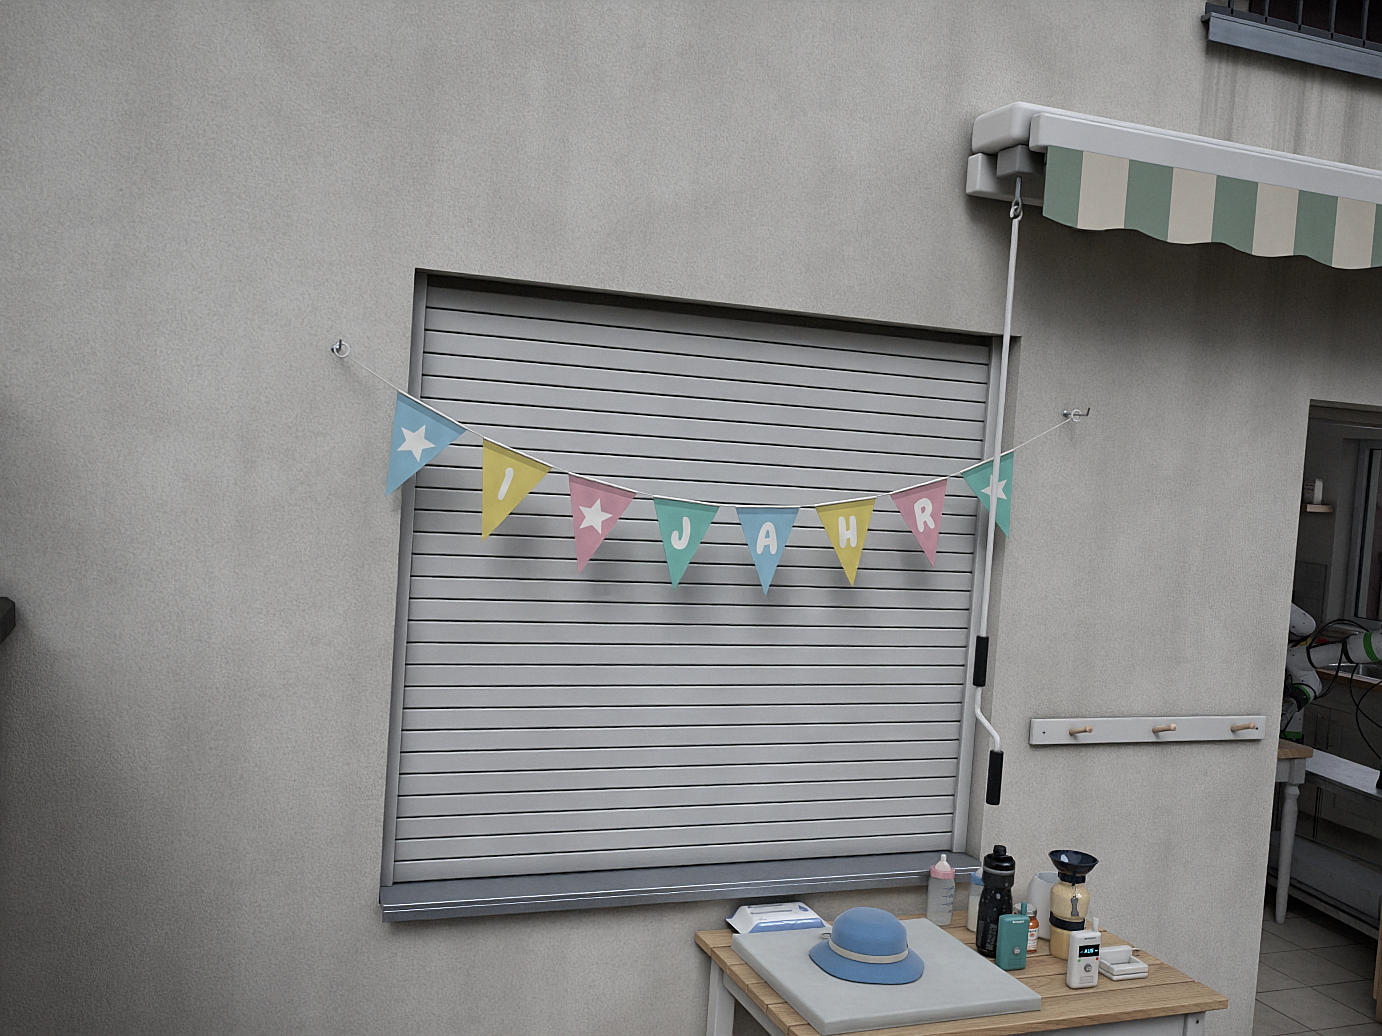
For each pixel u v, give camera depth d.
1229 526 3.269
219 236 2.364
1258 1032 4.374
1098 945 2.624
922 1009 2.403
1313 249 2.978
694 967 2.815
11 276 2.247
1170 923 3.291
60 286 2.275
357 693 2.512
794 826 2.963
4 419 2.258
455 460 2.622
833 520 2.806
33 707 2.307
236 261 2.377
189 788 2.412
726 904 2.833
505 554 2.673
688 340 2.785
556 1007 2.706
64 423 2.293
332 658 2.490
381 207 2.464
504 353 2.643
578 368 2.702
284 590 2.449
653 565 2.793
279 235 2.401
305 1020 2.520
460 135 2.508
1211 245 3.186
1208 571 3.255
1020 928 2.686
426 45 2.472
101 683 2.345
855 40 2.798
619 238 2.638
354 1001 2.552
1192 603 3.244
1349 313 3.364
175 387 2.355
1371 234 3.039
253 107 2.369
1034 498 3.050
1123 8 3.043
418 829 2.648
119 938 2.387
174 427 2.359
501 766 2.702
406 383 2.504
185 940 2.429
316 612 2.473
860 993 2.452
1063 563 3.093
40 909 2.335
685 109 2.669
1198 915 3.323
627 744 2.800
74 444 2.301
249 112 2.367
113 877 2.375
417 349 2.566
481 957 2.640
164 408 2.350
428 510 2.636
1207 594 3.259
